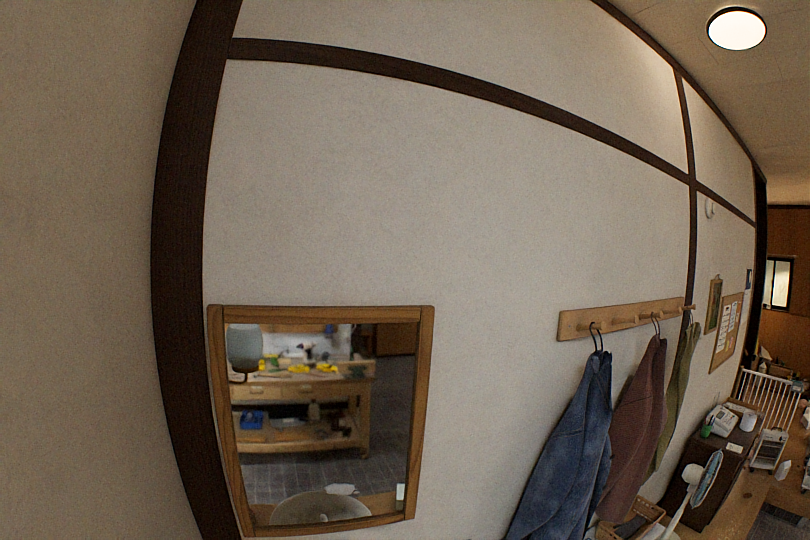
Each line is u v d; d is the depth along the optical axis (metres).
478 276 0.699
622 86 0.865
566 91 0.768
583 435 0.674
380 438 0.637
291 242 0.570
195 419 0.518
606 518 0.809
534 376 0.780
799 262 2.284
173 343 0.502
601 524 0.942
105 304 0.319
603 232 0.837
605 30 0.840
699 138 1.124
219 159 0.517
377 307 0.609
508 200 0.714
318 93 0.564
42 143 0.167
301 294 0.581
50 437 0.160
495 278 0.714
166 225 0.489
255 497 0.553
